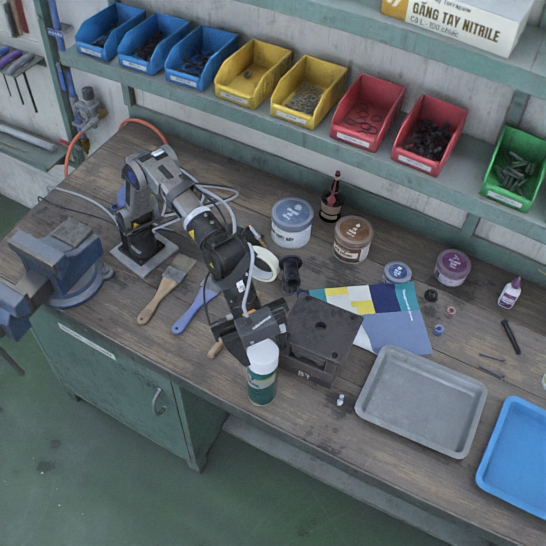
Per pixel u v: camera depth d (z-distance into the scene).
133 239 1.414
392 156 1.179
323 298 1.425
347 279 1.464
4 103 2.136
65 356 1.764
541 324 1.393
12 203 2.772
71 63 1.424
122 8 1.456
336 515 1.910
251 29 1.369
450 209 1.462
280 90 1.248
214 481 1.974
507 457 1.175
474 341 1.359
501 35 0.892
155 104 1.735
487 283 1.469
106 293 1.416
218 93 1.293
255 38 1.383
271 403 1.250
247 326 1.007
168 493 1.940
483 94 1.189
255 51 1.358
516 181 1.145
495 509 1.108
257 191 1.648
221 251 1.011
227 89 1.263
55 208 1.589
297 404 1.250
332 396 1.264
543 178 1.179
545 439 1.200
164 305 1.399
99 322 1.363
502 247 1.454
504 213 1.101
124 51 1.369
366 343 1.323
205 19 1.412
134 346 1.326
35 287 1.302
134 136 1.788
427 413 1.240
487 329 1.381
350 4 1.005
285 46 1.358
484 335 1.370
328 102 1.249
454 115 1.213
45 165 2.066
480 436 1.209
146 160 1.104
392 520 1.900
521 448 1.187
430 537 1.862
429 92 1.255
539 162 1.183
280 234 1.488
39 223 1.553
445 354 1.338
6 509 1.866
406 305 1.419
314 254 1.511
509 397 1.229
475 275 1.484
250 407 1.243
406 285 1.429
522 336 1.371
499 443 1.195
